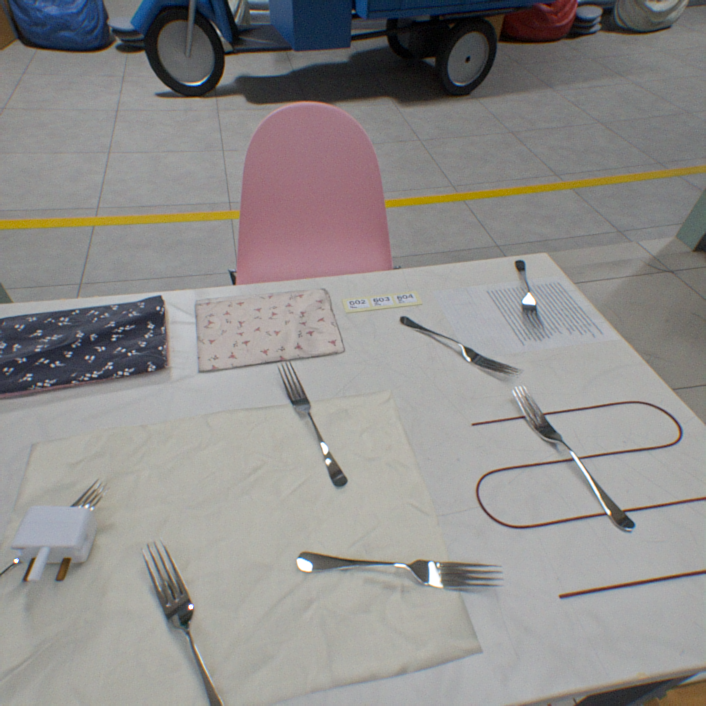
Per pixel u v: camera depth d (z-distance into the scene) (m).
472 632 0.486
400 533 0.547
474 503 0.577
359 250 1.418
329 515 0.560
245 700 0.444
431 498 0.579
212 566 0.519
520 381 0.715
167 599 0.492
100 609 0.491
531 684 0.461
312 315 0.785
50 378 0.668
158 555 0.526
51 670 0.459
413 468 0.605
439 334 0.764
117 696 0.446
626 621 0.501
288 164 1.313
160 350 0.715
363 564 0.513
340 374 0.712
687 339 1.930
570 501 0.585
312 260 1.412
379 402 0.676
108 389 0.680
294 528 0.548
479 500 0.577
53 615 0.488
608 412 0.681
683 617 0.507
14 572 0.514
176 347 0.740
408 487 0.587
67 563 0.498
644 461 0.629
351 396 0.683
